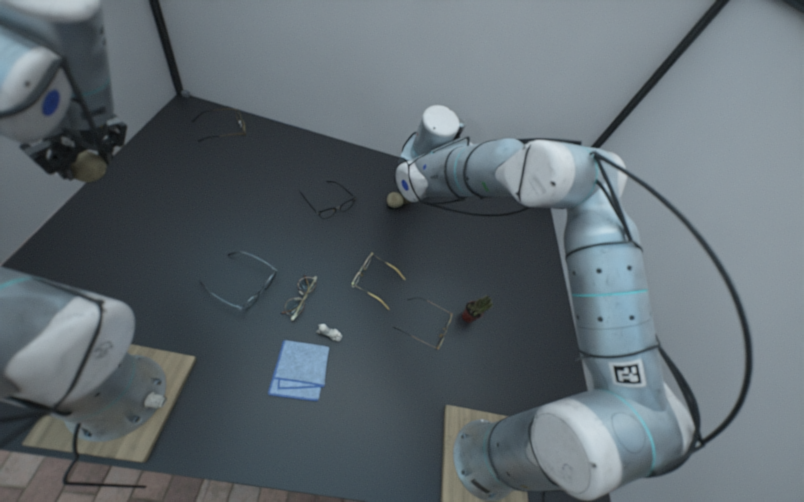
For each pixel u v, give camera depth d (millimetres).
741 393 375
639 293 481
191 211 958
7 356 294
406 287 1003
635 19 900
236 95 1206
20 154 738
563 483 461
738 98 752
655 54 959
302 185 1122
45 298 360
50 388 339
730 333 653
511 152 560
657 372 478
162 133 1091
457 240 1165
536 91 1078
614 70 1004
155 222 911
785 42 687
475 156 625
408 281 1017
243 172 1088
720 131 774
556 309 1106
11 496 1087
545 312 1087
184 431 674
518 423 593
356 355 850
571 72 1022
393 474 726
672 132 903
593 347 501
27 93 315
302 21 994
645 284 491
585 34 940
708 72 842
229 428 696
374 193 1189
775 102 677
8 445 598
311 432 730
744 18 785
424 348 908
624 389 487
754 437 579
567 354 1018
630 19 901
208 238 925
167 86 1152
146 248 864
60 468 1151
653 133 967
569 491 453
